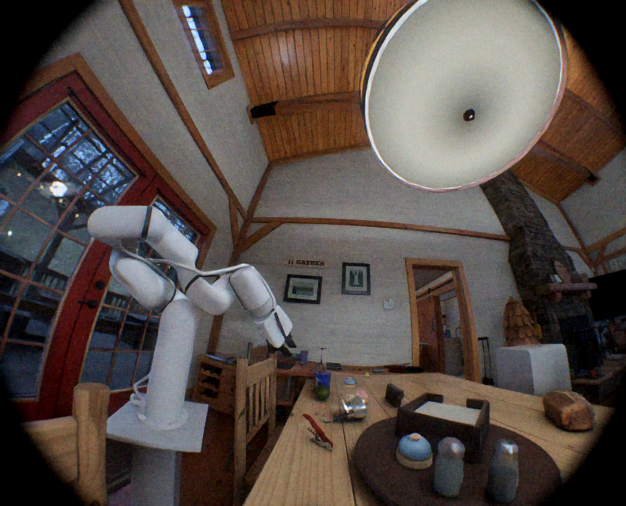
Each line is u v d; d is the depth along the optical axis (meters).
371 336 1.856
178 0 0.514
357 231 2.532
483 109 0.385
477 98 0.362
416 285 4.387
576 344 0.900
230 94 1.737
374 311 1.987
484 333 1.651
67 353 0.434
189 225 1.540
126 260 0.292
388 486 0.141
